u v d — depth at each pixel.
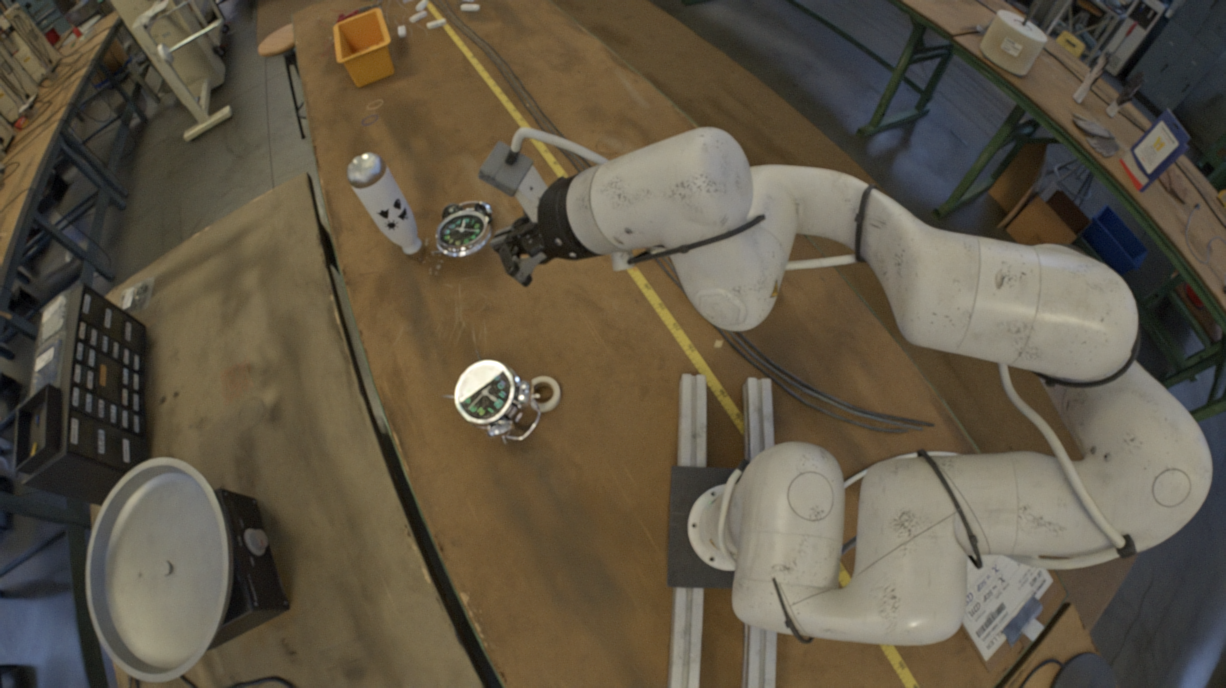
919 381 0.800
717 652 0.618
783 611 0.332
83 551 1.235
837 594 0.331
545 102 1.150
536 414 0.784
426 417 0.782
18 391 1.724
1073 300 0.216
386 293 0.894
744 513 0.409
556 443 0.762
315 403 0.792
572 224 0.369
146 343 0.853
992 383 1.718
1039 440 1.597
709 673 0.604
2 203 1.396
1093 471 0.233
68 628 1.216
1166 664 1.100
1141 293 1.949
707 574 0.627
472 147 1.076
